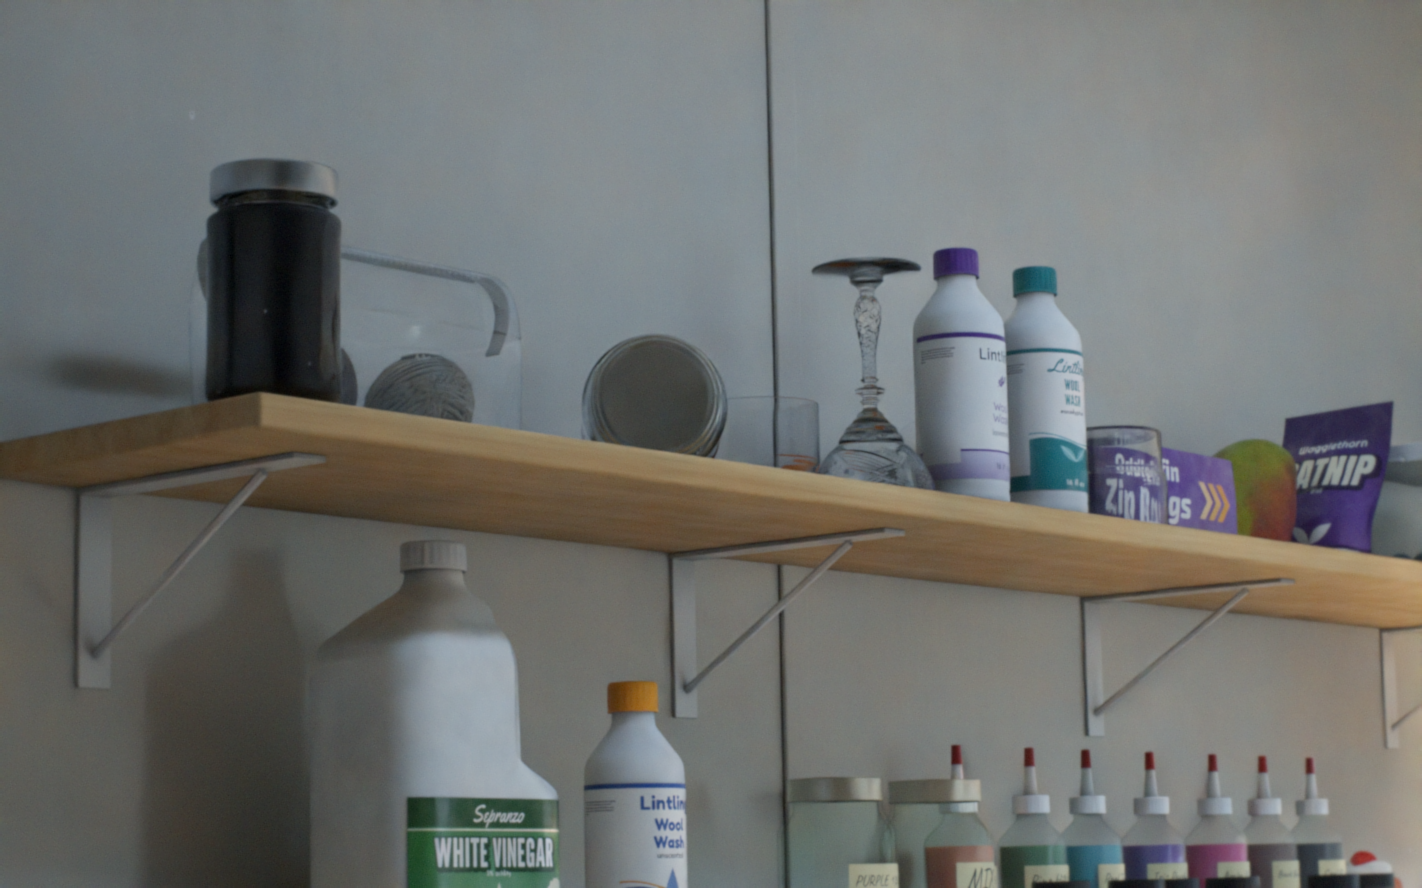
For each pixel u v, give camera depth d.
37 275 1.780
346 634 1.803
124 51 1.850
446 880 1.756
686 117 2.255
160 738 1.810
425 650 1.772
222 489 1.801
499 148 2.097
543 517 1.963
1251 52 2.919
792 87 2.350
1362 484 2.716
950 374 2.120
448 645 1.783
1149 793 2.519
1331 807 2.871
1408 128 3.157
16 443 1.714
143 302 1.839
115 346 1.819
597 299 2.156
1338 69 3.053
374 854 1.753
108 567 1.791
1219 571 2.394
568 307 2.132
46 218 1.790
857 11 2.435
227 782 1.846
